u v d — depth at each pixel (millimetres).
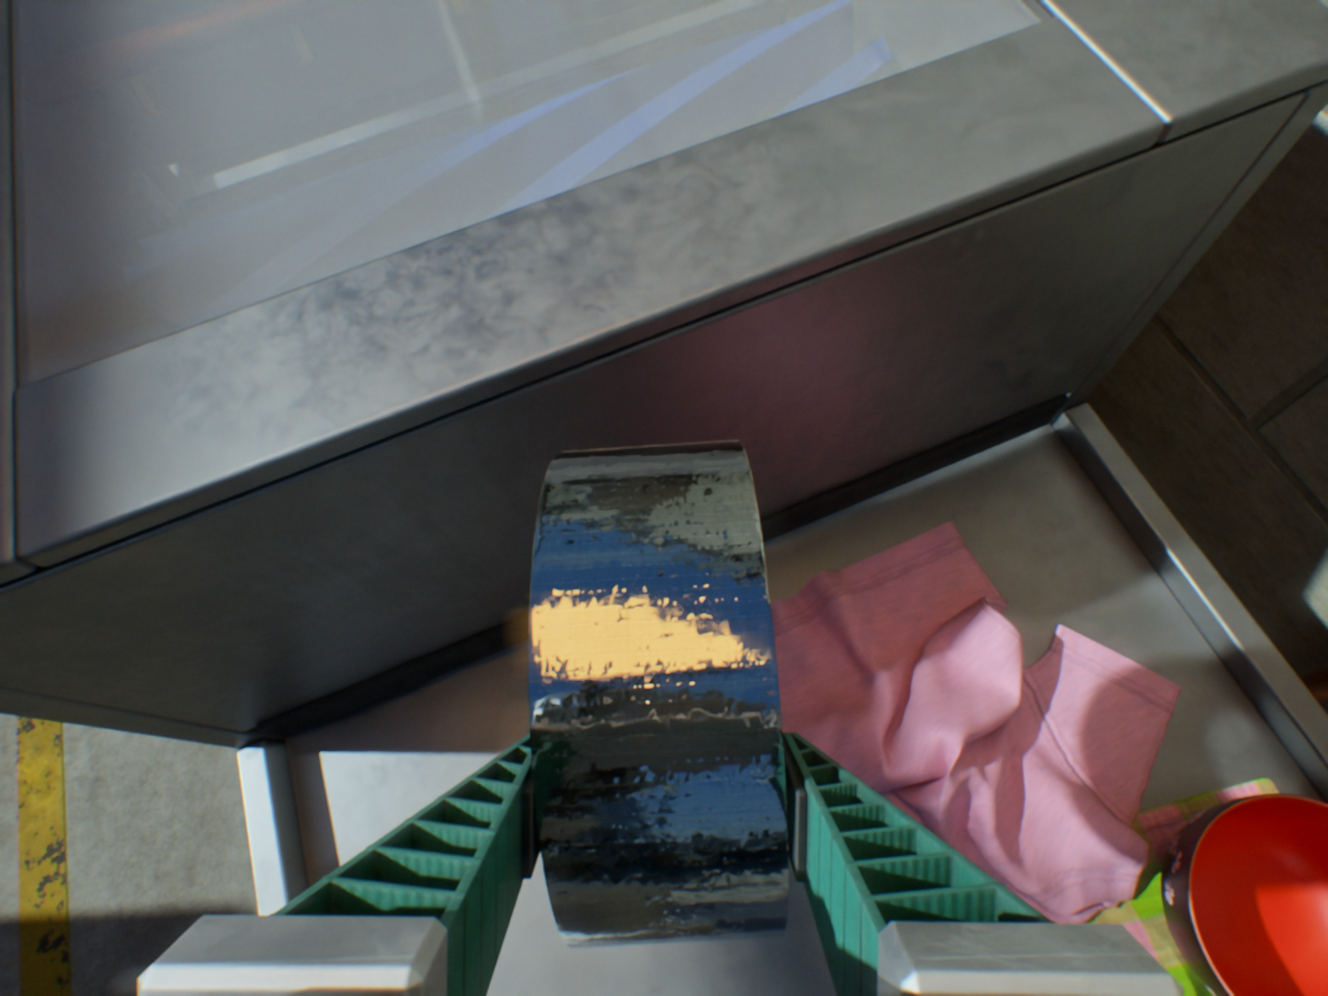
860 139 284
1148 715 451
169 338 271
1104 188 297
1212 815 374
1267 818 401
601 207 280
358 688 449
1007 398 459
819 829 133
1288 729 433
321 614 354
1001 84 291
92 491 247
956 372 396
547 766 145
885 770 419
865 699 451
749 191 278
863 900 104
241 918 92
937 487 526
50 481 250
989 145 278
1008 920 105
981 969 84
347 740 486
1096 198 301
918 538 508
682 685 146
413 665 452
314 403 254
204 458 248
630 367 278
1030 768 434
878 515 520
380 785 472
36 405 263
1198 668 462
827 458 430
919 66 299
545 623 151
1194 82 283
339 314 269
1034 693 461
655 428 324
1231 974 386
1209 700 454
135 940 1225
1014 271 326
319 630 368
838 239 265
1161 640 471
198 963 83
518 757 164
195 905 1239
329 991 82
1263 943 392
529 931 432
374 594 357
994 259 311
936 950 87
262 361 263
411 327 264
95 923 1240
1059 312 381
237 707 411
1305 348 509
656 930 161
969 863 114
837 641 480
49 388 266
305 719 457
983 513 515
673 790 145
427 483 292
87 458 252
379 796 470
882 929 92
